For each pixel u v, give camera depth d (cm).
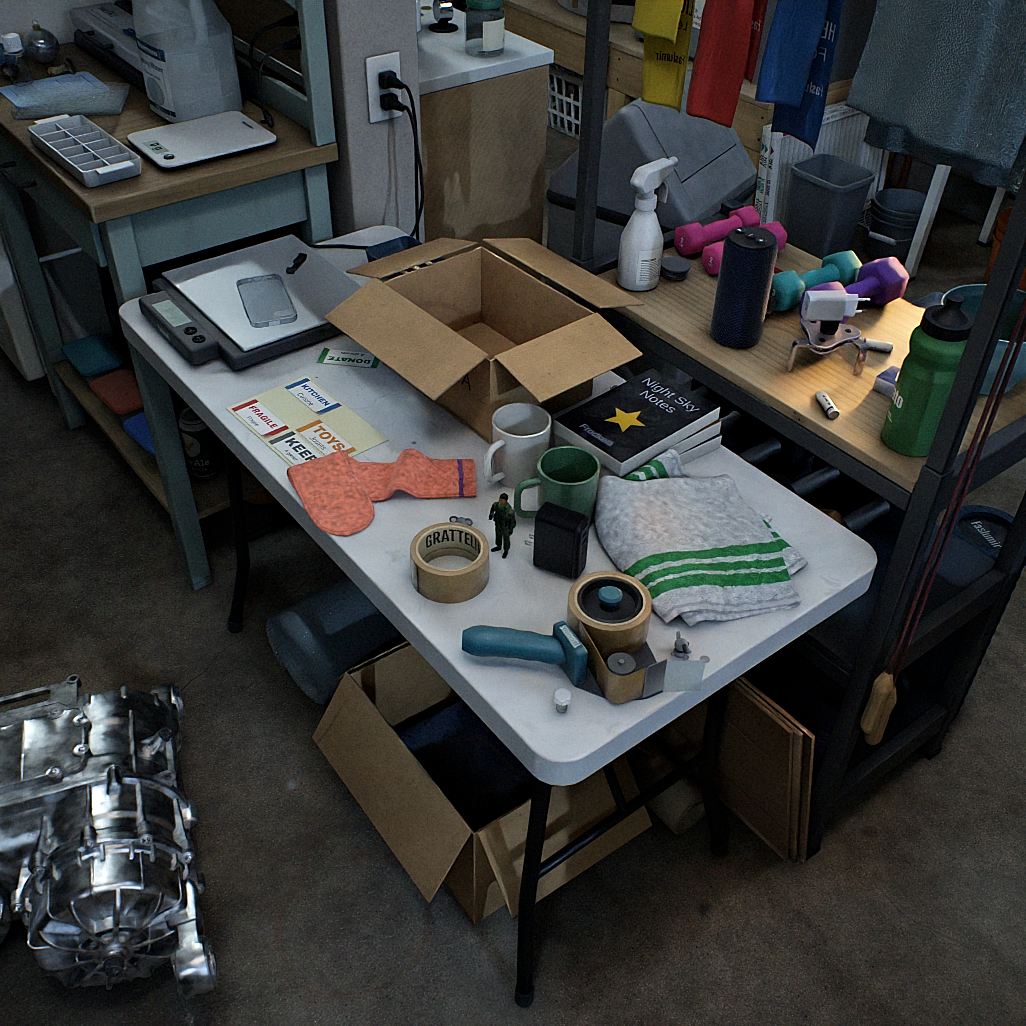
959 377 124.9
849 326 155.0
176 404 252.6
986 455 138.8
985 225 363.4
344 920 176.9
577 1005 167.0
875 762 185.8
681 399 151.6
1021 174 118.7
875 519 176.6
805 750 159.0
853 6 339.7
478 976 170.2
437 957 172.4
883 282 165.6
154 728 181.6
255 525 250.8
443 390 141.7
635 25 151.0
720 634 126.3
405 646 188.1
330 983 168.9
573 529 127.1
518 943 161.4
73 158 181.7
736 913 179.2
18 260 246.5
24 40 218.8
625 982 169.9
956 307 128.8
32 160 191.3
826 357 158.2
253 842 187.5
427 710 202.4
